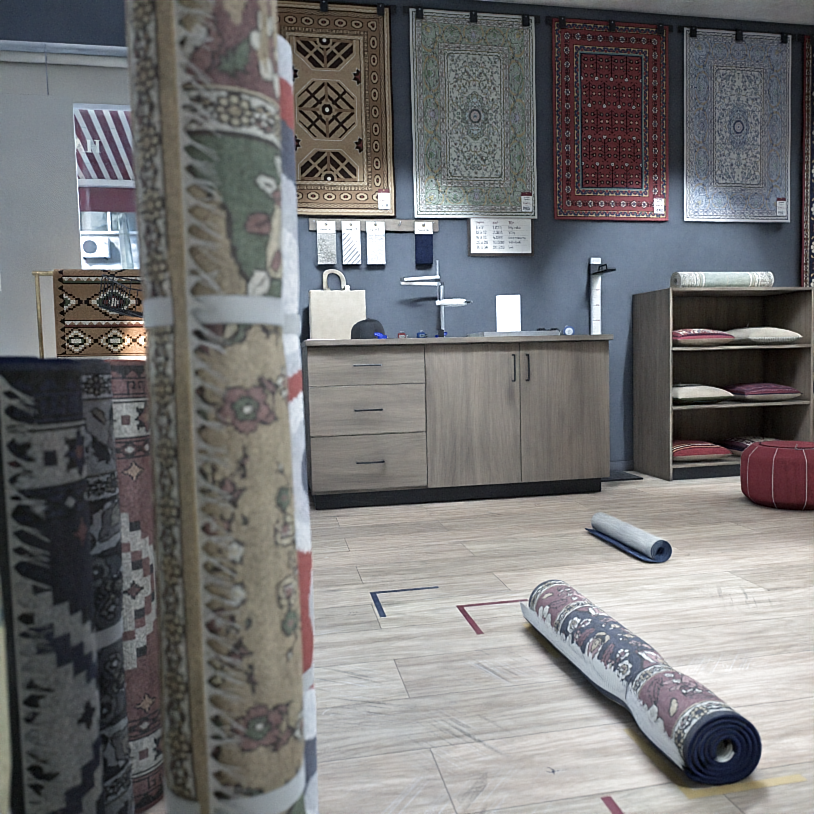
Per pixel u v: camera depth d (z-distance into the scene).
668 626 2.007
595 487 4.002
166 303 0.631
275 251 0.665
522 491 3.919
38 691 0.734
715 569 2.521
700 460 4.350
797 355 4.511
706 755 1.254
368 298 4.290
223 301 0.630
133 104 0.636
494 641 1.933
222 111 0.621
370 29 4.174
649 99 4.537
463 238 4.381
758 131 4.704
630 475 4.442
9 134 3.873
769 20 4.669
